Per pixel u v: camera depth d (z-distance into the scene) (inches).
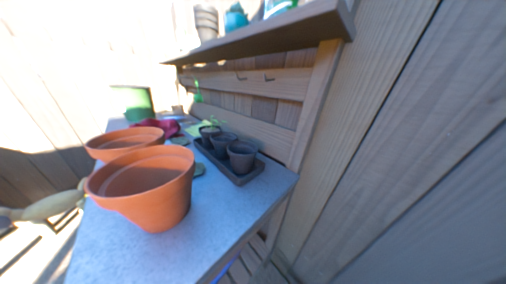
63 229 37.69
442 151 9.41
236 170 15.11
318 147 16.10
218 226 9.87
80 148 42.34
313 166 17.32
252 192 13.23
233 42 12.90
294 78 14.12
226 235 9.33
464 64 7.94
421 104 9.52
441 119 9.07
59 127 37.83
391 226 12.95
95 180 7.26
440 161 9.60
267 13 11.18
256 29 10.17
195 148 21.10
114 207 6.12
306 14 7.48
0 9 26.95
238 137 25.59
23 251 32.56
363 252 15.62
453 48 8.06
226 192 13.01
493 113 7.71
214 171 15.96
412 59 9.27
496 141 7.87
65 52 33.98
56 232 36.16
